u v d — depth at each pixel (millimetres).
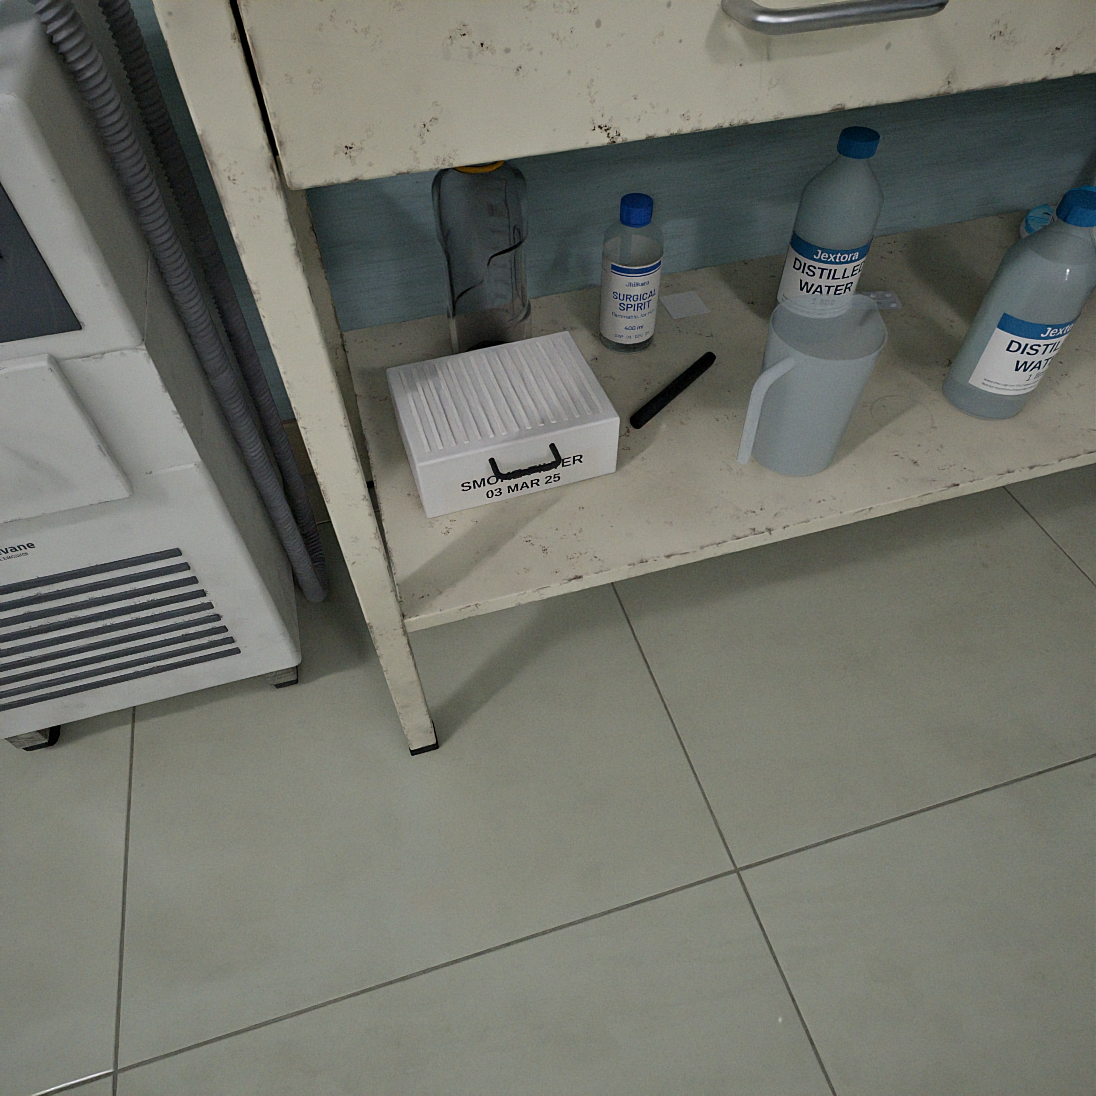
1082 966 730
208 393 688
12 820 830
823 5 351
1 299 471
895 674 929
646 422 834
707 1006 712
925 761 859
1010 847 799
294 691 924
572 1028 703
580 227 990
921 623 974
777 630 970
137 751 878
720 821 820
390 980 730
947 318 961
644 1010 711
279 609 782
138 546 651
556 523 755
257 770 862
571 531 748
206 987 727
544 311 980
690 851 800
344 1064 688
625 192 971
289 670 882
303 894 778
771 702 907
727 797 836
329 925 760
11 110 406
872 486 781
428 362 797
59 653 717
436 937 752
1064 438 822
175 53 329
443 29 346
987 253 1053
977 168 1097
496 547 737
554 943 747
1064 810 823
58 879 791
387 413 861
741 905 767
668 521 755
